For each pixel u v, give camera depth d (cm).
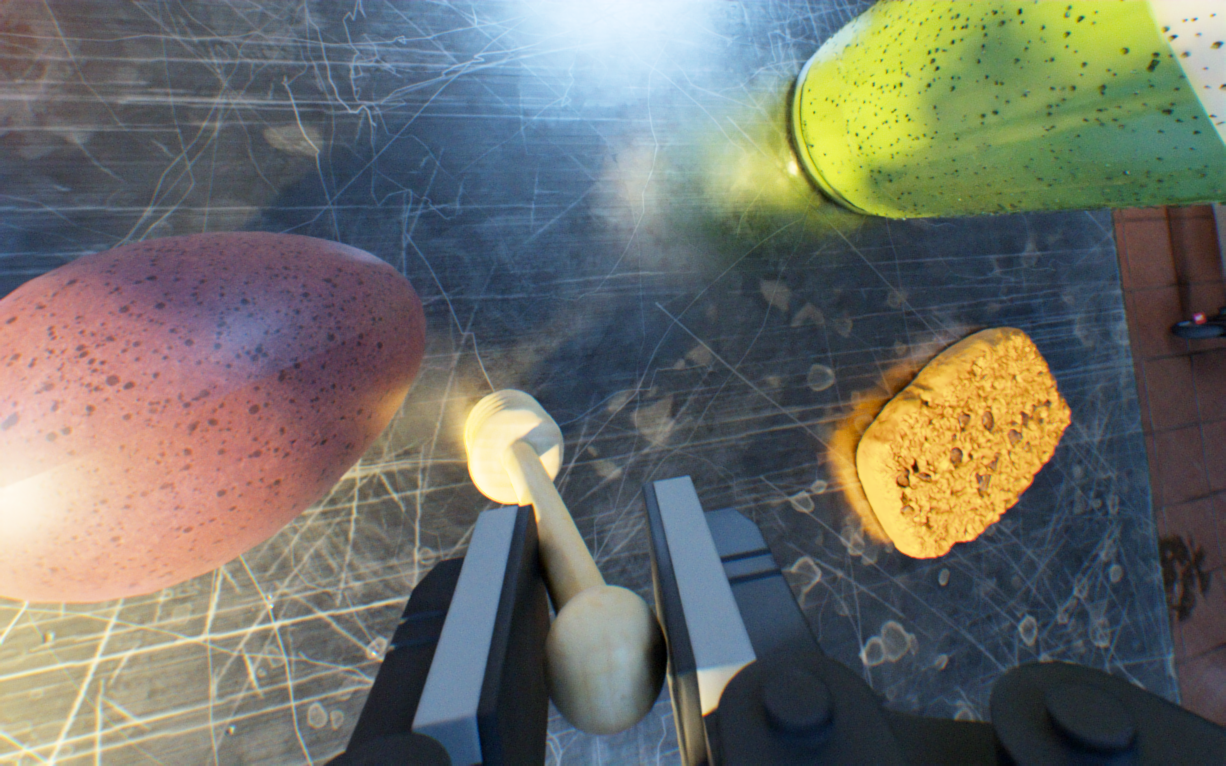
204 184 14.8
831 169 18.6
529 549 7.9
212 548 10.1
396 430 15.5
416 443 15.6
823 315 19.7
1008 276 22.3
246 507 10.1
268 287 10.7
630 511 17.0
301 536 14.6
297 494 10.8
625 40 18.7
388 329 11.9
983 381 19.7
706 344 18.3
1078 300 23.2
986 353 20.0
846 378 19.7
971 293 21.6
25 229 13.6
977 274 21.8
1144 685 22.0
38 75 14.0
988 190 14.5
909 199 17.0
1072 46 10.7
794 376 19.1
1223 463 153.1
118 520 9.1
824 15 21.1
